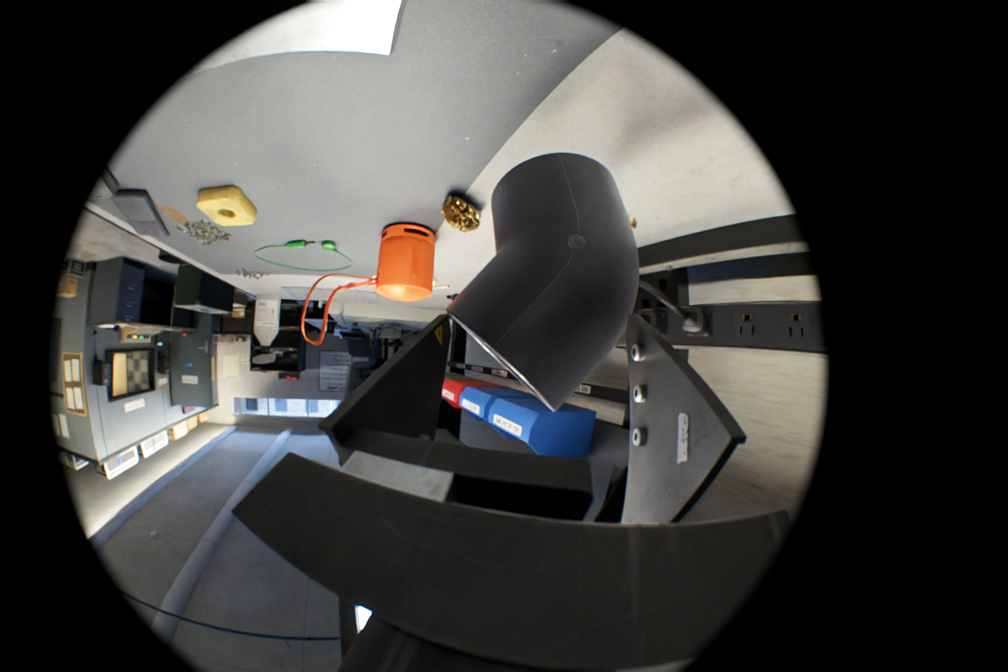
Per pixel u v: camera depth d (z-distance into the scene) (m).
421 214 0.257
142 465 2.097
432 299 0.755
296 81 0.074
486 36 0.054
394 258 0.278
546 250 0.082
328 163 0.160
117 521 0.974
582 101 0.084
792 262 0.105
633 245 0.080
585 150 0.126
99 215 0.093
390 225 0.285
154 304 2.265
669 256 0.208
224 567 1.298
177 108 0.051
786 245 0.072
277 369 4.755
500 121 0.116
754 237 0.104
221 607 0.921
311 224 0.271
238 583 1.206
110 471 1.332
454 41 0.059
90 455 1.092
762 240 0.097
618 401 0.298
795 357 0.121
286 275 0.496
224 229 0.243
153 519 1.366
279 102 0.086
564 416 0.311
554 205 0.081
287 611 1.129
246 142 0.113
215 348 4.372
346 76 0.079
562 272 0.079
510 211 0.098
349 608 0.206
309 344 5.186
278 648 0.805
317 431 5.152
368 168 0.173
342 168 0.170
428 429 0.098
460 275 0.494
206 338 2.988
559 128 0.112
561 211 0.080
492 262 0.101
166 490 1.891
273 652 0.760
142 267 1.578
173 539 1.292
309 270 0.459
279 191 0.189
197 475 2.461
